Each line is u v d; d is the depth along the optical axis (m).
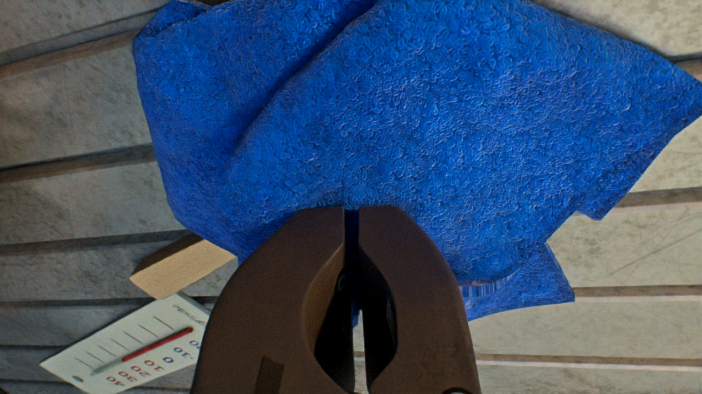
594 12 0.182
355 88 0.182
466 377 0.129
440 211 0.212
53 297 0.409
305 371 0.133
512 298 0.281
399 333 0.139
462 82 0.183
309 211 0.193
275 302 0.150
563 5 0.183
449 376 0.130
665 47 0.185
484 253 0.229
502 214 0.220
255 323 0.144
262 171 0.196
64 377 0.500
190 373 0.443
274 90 0.205
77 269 0.374
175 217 0.289
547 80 0.183
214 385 0.131
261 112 0.213
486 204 0.216
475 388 0.127
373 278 0.167
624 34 0.185
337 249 0.170
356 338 0.350
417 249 0.168
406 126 0.193
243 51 0.204
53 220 0.340
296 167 0.194
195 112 0.224
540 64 0.178
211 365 0.135
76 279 0.383
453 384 0.128
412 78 0.181
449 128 0.196
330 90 0.182
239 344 0.139
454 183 0.208
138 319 0.392
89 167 0.300
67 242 0.367
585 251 0.254
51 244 0.372
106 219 0.327
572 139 0.202
